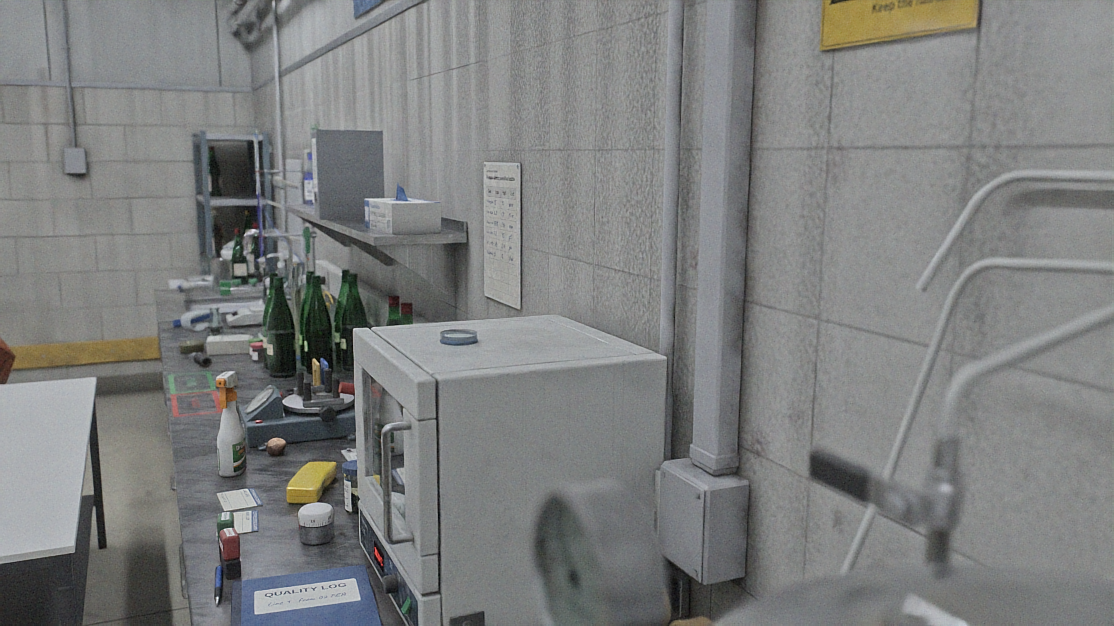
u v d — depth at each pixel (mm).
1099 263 656
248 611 1375
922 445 957
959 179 892
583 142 1640
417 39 2547
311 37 4043
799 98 1099
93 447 3672
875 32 974
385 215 2253
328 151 2685
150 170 6037
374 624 1339
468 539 1265
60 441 2851
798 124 1104
